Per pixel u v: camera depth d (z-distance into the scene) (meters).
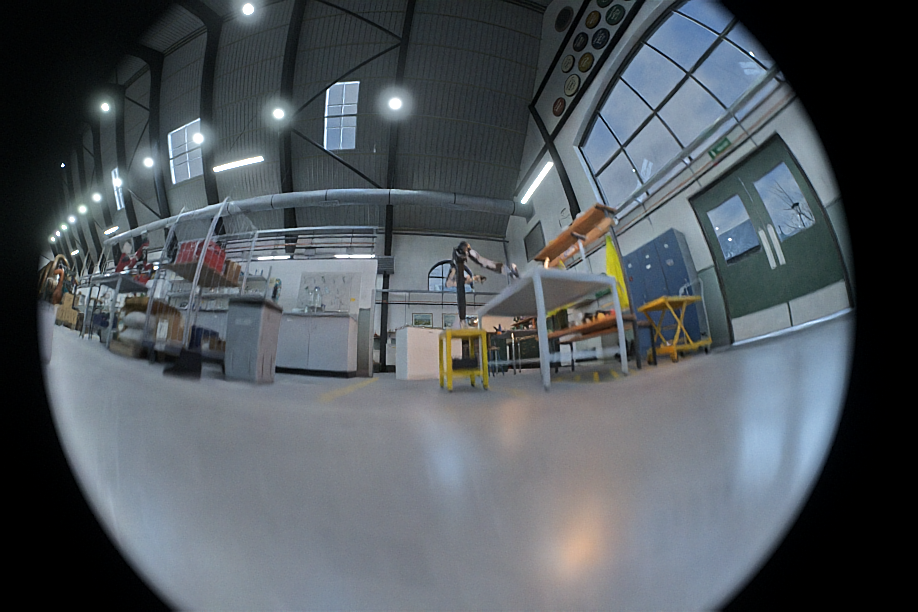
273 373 1.462
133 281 1.113
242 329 1.275
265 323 1.374
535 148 6.652
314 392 1.262
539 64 5.203
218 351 1.435
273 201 5.824
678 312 2.282
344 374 3.033
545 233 6.615
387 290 7.964
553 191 5.996
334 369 2.947
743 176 1.141
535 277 1.468
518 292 1.941
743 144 0.919
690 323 2.075
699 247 2.119
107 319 0.970
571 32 3.151
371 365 3.666
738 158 1.090
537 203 6.947
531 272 1.514
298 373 2.904
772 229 0.902
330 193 6.153
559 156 5.442
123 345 0.740
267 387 1.188
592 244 4.646
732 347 1.294
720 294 1.816
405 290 8.073
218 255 1.437
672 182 2.382
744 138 0.860
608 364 3.435
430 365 3.511
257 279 3.524
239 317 1.286
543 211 6.635
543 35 4.358
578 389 1.150
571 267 5.168
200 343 1.341
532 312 2.711
